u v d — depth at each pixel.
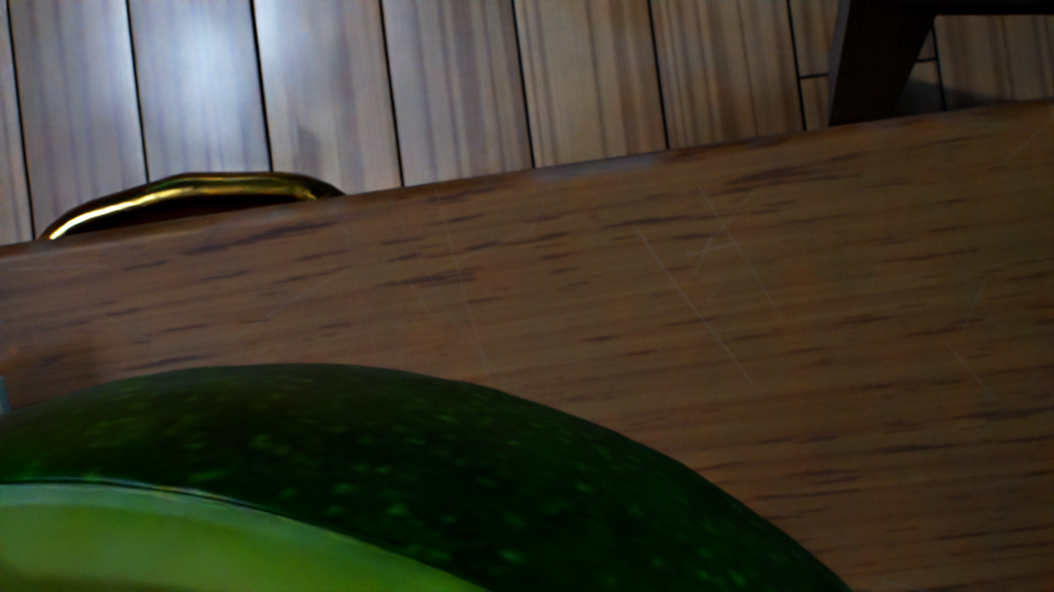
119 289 0.334
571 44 1.065
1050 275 0.305
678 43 1.053
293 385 0.078
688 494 0.076
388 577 0.066
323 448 0.071
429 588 0.066
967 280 0.307
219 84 1.103
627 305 0.317
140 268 0.333
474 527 0.067
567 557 0.067
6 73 1.128
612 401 0.318
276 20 1.097
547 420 0.079
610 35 1.061
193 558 0.071
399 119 1.083
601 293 0.318
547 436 0.076
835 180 0.311
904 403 0.309
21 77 1.127
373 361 0.326
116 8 1.115
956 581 0.308
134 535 0.072
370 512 0.067
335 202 0.328
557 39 1.066
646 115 1.058
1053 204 0.304
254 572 0.070
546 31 1.068
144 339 0.333
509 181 0.322
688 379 0.316
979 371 0.307
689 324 0.316
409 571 0.066
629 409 0.318
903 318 0.309
